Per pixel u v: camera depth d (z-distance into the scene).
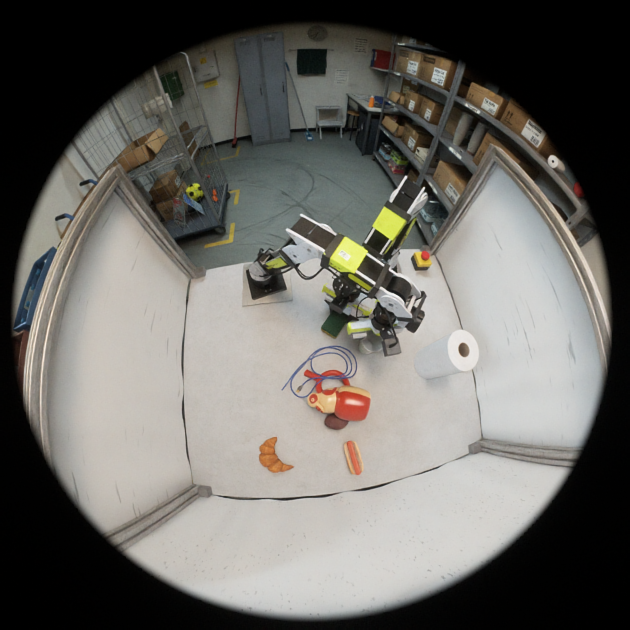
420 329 0.777
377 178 2.167
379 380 0.715
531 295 0.409
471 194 0.529
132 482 0.318
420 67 0.786
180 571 0.165
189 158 1.011
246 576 0.197
